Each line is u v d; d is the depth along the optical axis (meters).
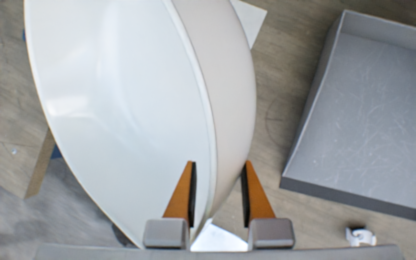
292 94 0.352
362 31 0.319
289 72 0.353
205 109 0.097
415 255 0.327
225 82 0.106
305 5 0.350
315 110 0.346
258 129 0.358
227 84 0.107
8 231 1.436
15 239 1.429
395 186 0.330
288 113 0.353
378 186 0.333
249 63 0.127
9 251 1.436
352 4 0.341
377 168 0.334
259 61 0.358
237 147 0.121
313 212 0.347
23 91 0.454
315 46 0.348
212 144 0.102
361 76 0.338
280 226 0.106
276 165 0.354
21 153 0.454
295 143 0.328
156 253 0.091
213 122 0.100
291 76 0.352
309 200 0.348
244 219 0.126
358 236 0.332
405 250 0.329
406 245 0.329
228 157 0.115
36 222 1.409
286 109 0.353
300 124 0.338
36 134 0.449
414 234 0.328
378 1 0.336
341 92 0.341
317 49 0.348
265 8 0.357
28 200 1.416
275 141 0.355
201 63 0.095
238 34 0.121
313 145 0.346
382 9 0.336
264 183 0.356
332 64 0.343
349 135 0.339
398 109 0.331
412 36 0.290
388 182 0.332
